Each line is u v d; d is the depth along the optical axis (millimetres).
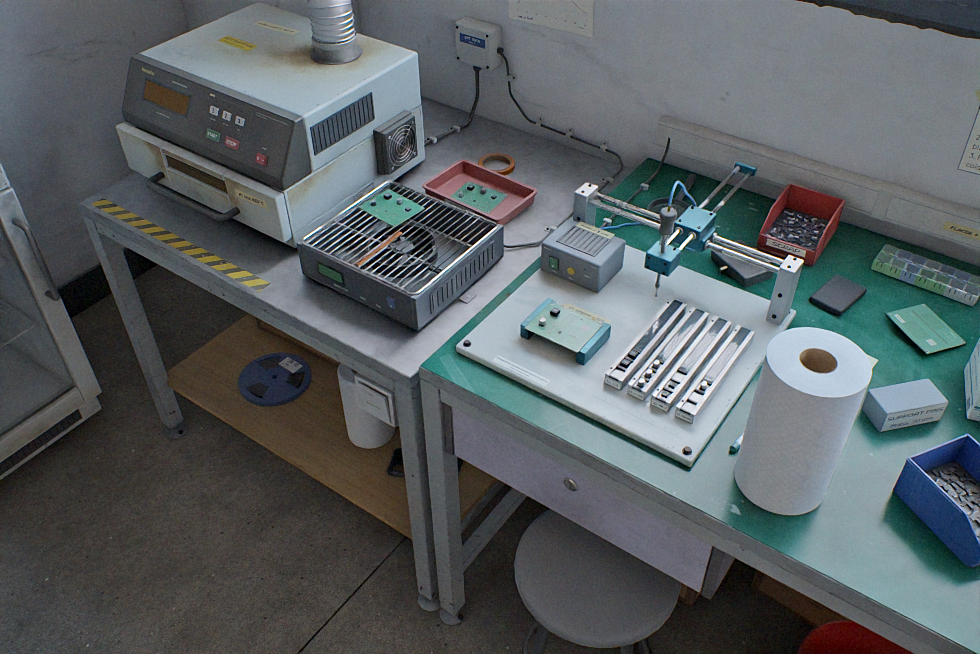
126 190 1880
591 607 1422
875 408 1299
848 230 1678
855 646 1614
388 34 2159
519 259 1687
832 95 1592
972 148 1500
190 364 2247
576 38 1845
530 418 1327
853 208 1654
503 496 2156
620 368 1357
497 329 1456
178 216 1806
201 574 2002
